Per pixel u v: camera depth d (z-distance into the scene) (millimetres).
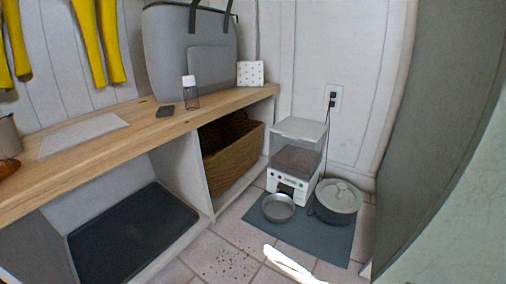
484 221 147
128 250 449
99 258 405
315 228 589
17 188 151
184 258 496
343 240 530
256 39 743
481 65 135
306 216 643
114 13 412
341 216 555
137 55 586
